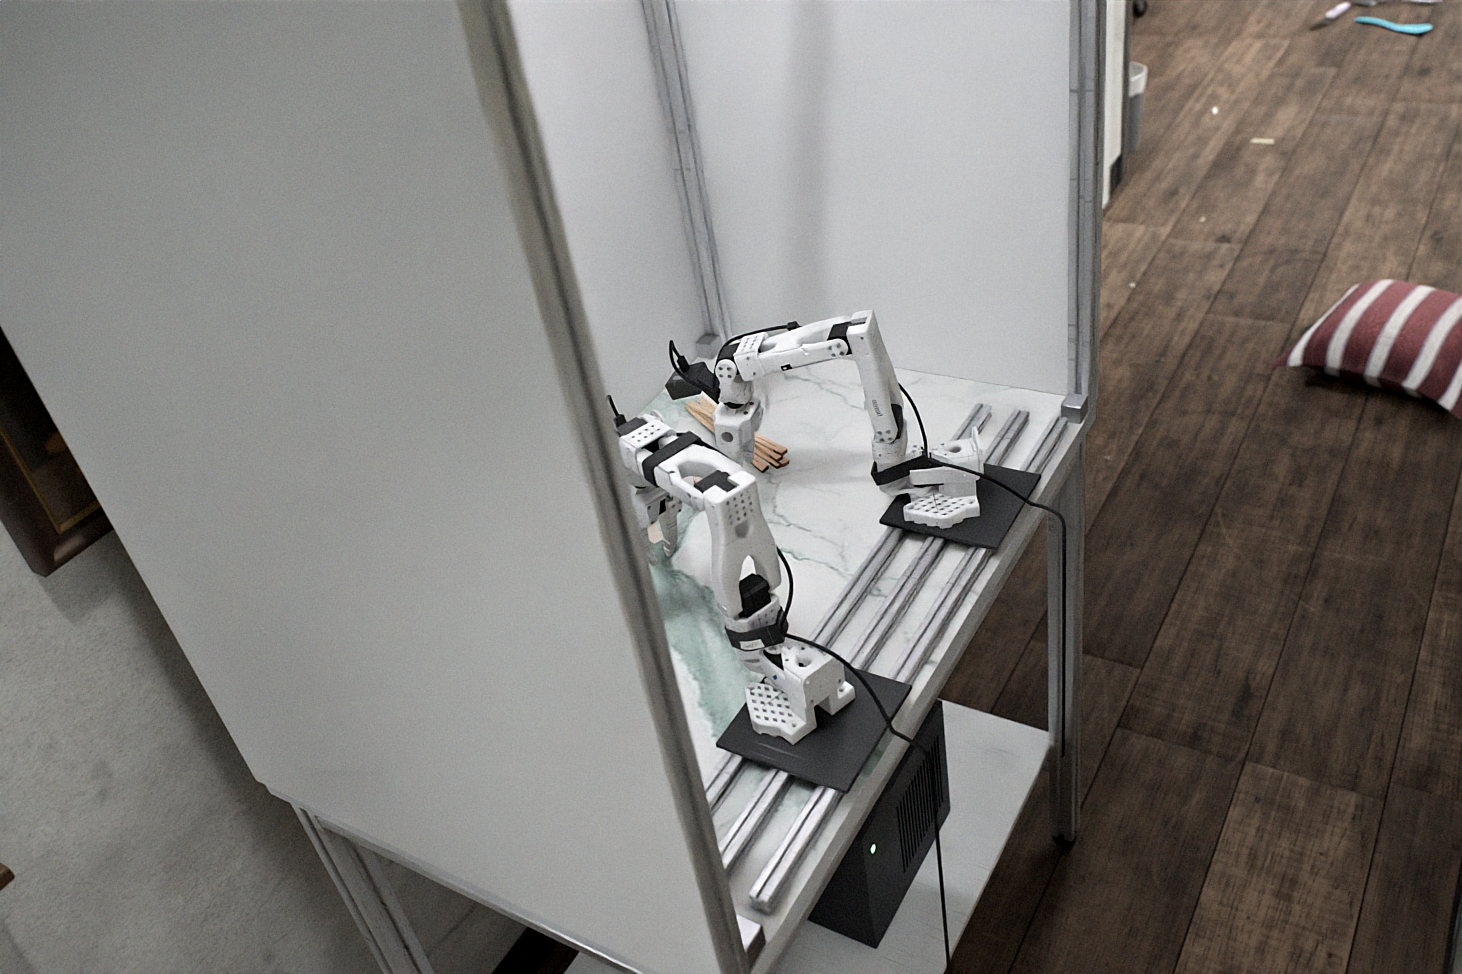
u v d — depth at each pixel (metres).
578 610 0.803
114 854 1.363
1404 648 2.391
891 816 1.731
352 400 0.799
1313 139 4.255
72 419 1.040
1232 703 2.348
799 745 1.218
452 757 1.035
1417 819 2.089
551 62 1.504
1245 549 2.680
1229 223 3.866
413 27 0.584
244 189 0.728
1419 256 3.536
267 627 1.079
